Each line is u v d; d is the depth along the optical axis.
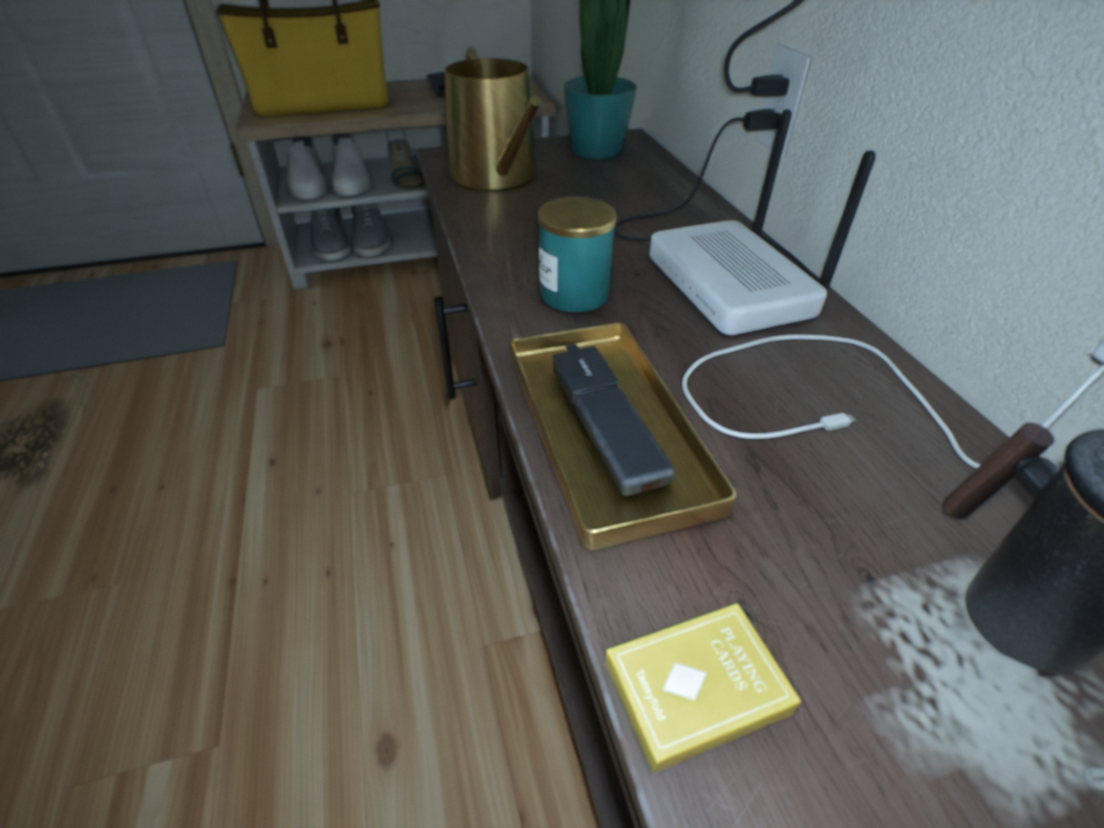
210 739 0.861
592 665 0.385
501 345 0.630
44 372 1.458
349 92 1.501
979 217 0.539
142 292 1.726
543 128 1.648
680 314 0.675
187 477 1.222
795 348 0.630
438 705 0.897
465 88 0.838
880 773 0.337
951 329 0.587
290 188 1.622
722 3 0.846
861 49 0.630
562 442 0.518
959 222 0.558
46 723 0.875
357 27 1.424
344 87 1.494
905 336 0.643
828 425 0.536
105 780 0.822
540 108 1.581
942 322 0.595
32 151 1.622
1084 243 0.461
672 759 0.330
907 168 0.602
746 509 0.474
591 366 0.561
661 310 0.681
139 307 1.669
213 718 0.882
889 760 0.342
